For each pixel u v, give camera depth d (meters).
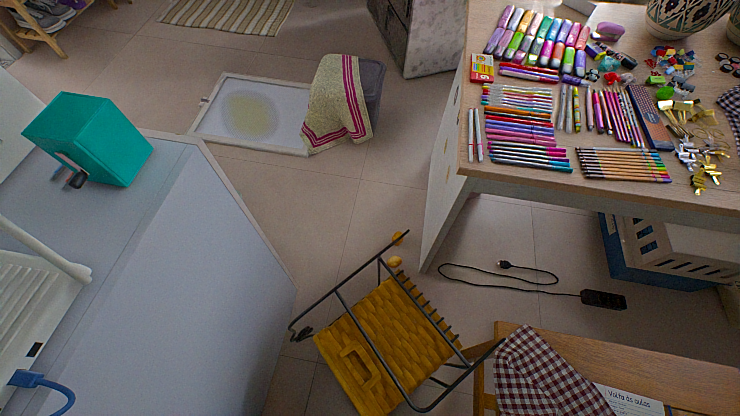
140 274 0.420
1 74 0.424
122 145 0.426
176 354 0.529
